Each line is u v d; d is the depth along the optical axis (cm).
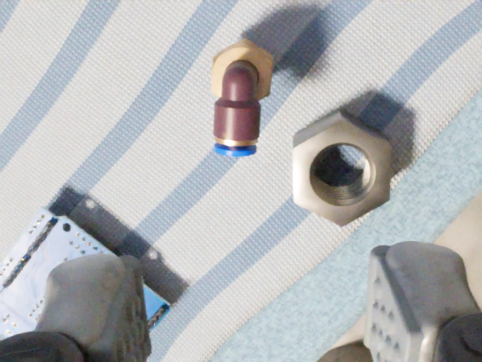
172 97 22.4
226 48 20.5
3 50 22.3
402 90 21.8
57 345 7.8
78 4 21.7
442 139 22.3
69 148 23.2
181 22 21.7
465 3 20.8
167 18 21.6
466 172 22.6
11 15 21.9
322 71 21.8
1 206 24.0
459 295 8.6
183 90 22.3
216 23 21.6
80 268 9.3
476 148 22.4
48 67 22.4
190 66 22.1
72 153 23.2
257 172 23.0
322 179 22.9
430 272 8.9
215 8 21.4
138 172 23.2
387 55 21.5
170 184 23.3
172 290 24.4
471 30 21.1
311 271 24.0
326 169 22.7
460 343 7.5
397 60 21.5
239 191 23.2
